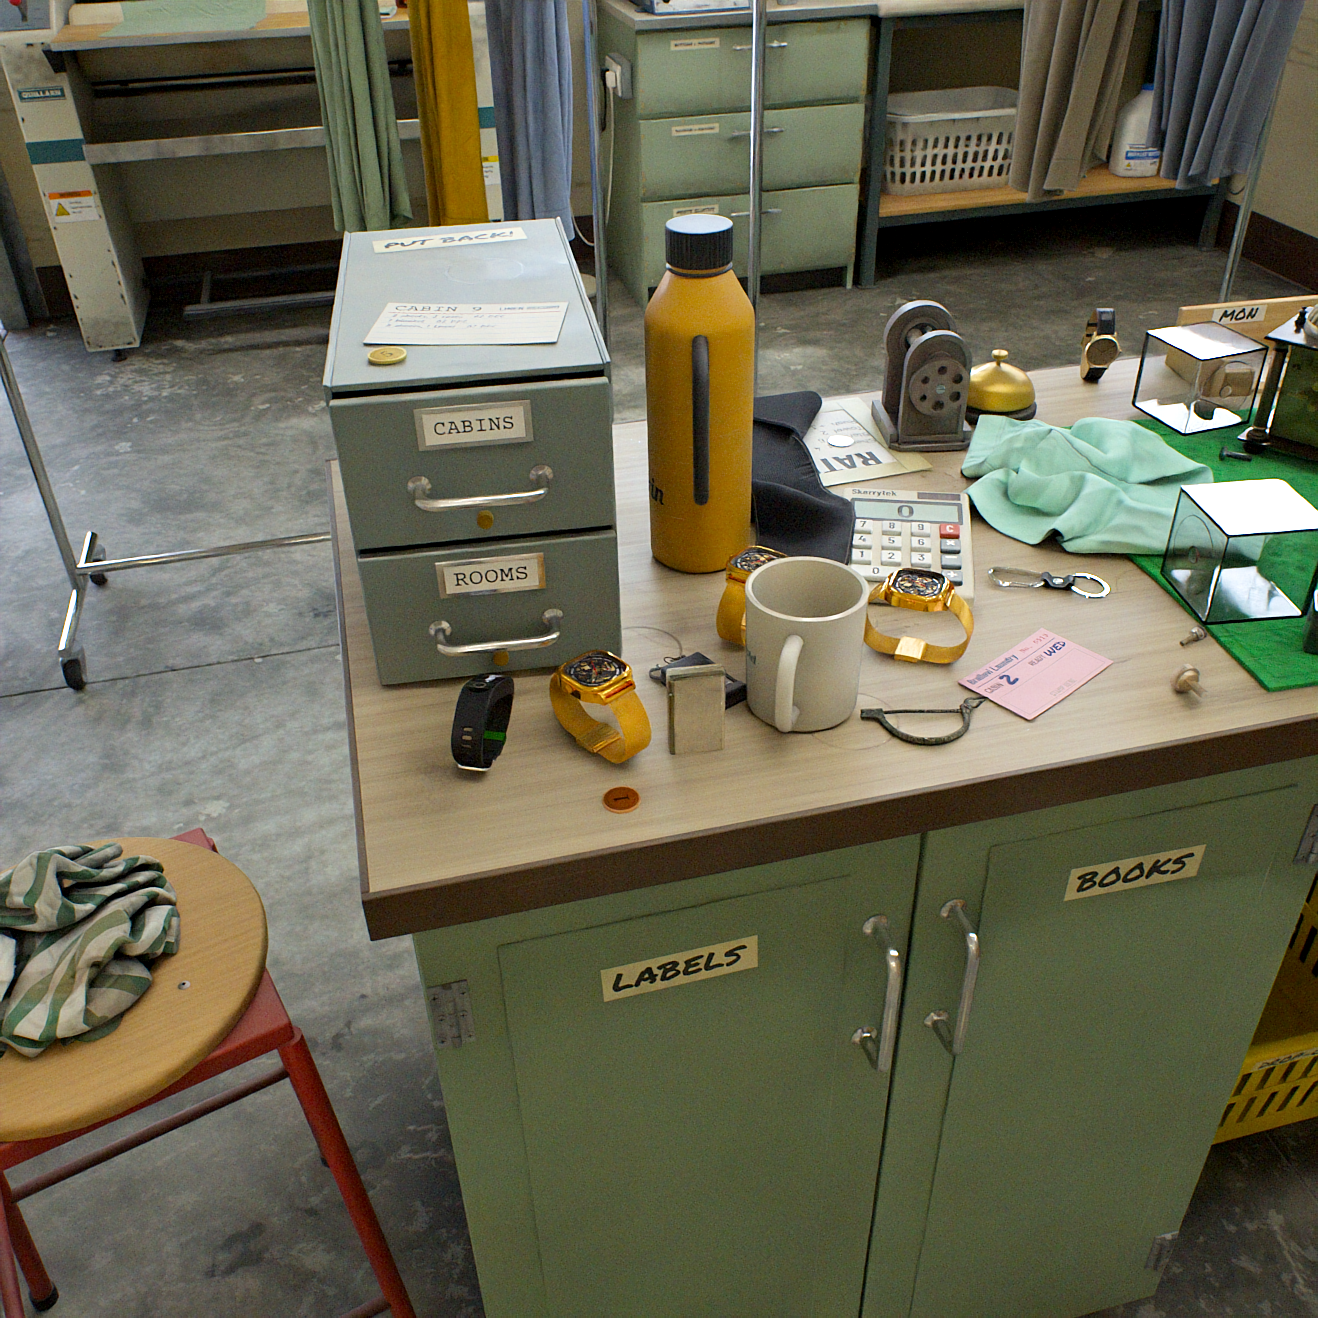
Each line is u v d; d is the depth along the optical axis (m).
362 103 2.078
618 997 0.863
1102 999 1.008
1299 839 0.957
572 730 0.843
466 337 0.828
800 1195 1.060
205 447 3.404
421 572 0.838
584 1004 0.859
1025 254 4.588
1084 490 1.033
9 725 2.402
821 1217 1.093
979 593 0.979
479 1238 0.985
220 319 4.232
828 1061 0.964
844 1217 1.102
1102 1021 1.025
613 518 0.838
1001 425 1.210
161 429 3.508
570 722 0.848
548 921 0.809
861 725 0.847
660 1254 1.058
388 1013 1.814
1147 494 1.074
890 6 3.804
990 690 0.873
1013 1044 1.012
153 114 3.766
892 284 4.354
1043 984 0.976
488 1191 0.954
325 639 2.619
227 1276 1.498
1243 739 0.835
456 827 0.774
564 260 0.960
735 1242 1.076
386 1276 1.224
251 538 2.982
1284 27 2.412
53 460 3.361
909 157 4.245
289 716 2.403
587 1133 0.940
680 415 0.934
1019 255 4.580
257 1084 1.463
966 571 0.975
